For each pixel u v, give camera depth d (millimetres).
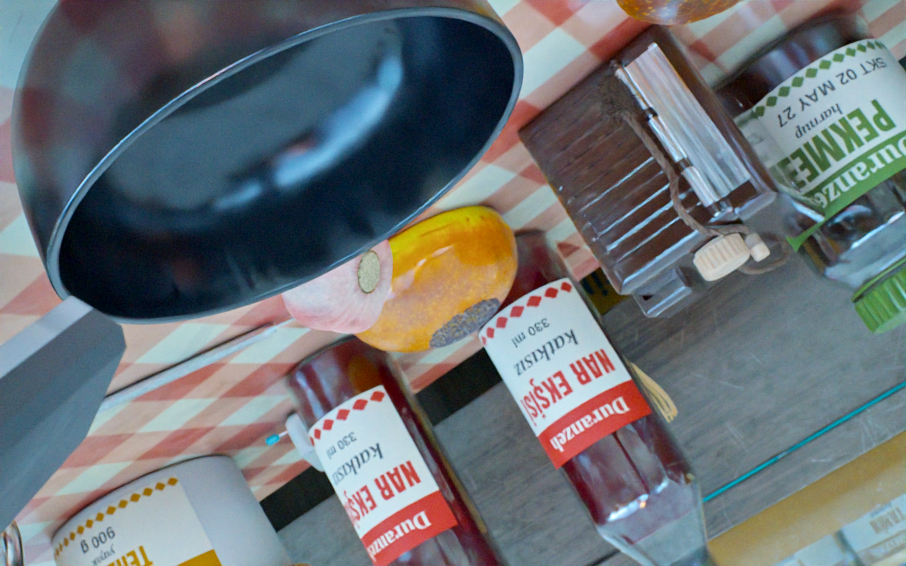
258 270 315
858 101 497
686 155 421
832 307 680
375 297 420
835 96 499
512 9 371
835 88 499
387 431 564
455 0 231
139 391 493
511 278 523
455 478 575
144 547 604
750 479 692
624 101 426
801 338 687
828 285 682
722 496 699
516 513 763
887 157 488
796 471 680
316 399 578
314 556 831
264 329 509
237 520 631
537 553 754
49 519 608
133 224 299
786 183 432
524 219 565
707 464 708
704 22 460
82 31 220
